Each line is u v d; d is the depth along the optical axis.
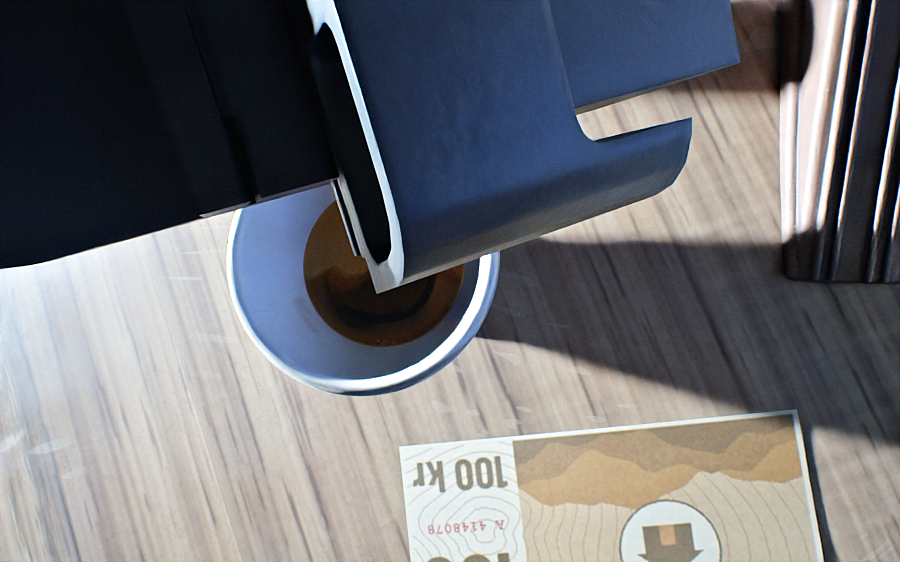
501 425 0.200
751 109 0.199
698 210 0.198
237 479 0.210
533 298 0.203
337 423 0.207
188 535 0.211
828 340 0.189
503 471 0.198
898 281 0.185
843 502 0.184
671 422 0.192
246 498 0.209
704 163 0.199
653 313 0.197
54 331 0.225
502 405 0.201
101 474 0.217
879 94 0.174
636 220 0.200
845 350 0.188
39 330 0.226
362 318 0.180
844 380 0.187
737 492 0.188
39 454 0.221
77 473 0.218
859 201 0.181
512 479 0.197
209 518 0.210
